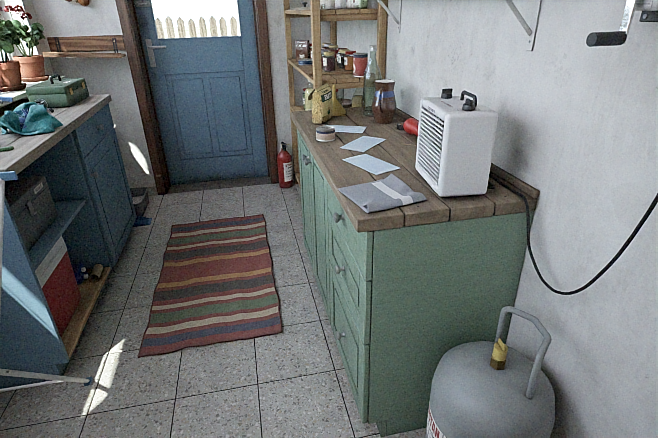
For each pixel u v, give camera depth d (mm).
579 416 1035
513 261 1170
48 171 1919
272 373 1643
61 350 1581
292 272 2266
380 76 2095
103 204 2145
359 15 1986
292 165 3393
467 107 1004
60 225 1758
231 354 1738
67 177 1947
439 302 1179
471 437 989
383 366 1244
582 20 893
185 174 3405
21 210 1549
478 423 972
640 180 803
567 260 1015
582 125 924
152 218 2897
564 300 1040
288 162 3238
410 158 1391
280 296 2080
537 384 1011
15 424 1464
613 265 886
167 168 3338
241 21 3013
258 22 2885
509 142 1185
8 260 1392
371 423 1436
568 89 952
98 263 2160
